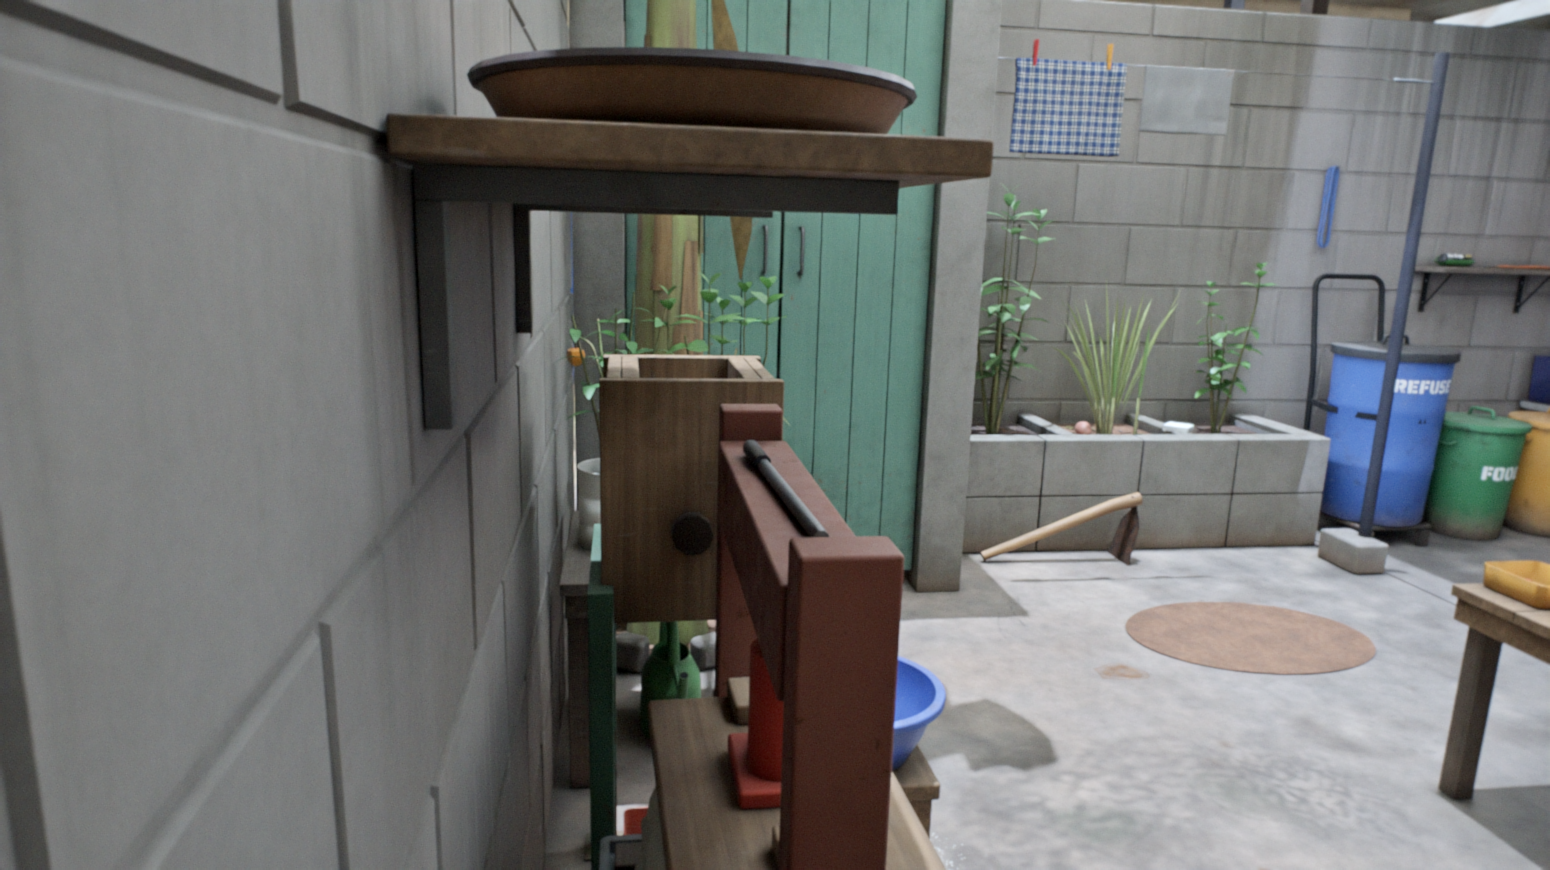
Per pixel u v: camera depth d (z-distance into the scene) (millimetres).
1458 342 4253
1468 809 2039
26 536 244
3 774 243
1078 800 2031
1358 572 3451
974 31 2816
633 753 2161
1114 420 4097
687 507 1423
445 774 808
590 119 698
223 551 364
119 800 288
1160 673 2633
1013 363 3709
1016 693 2494
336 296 511
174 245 325
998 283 3902
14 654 240
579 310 2822
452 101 862
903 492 3139
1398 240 4109
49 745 253
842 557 723
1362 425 3730
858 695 748
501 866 1175
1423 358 3584
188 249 336
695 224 2477
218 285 361
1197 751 2238
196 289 342
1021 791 2057
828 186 735
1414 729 2369
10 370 238
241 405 382
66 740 261
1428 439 3683
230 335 372
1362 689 2573
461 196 699
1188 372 4099
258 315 401
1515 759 2244
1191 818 1979
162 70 329
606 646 1415
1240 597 3209
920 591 3167
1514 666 2742
